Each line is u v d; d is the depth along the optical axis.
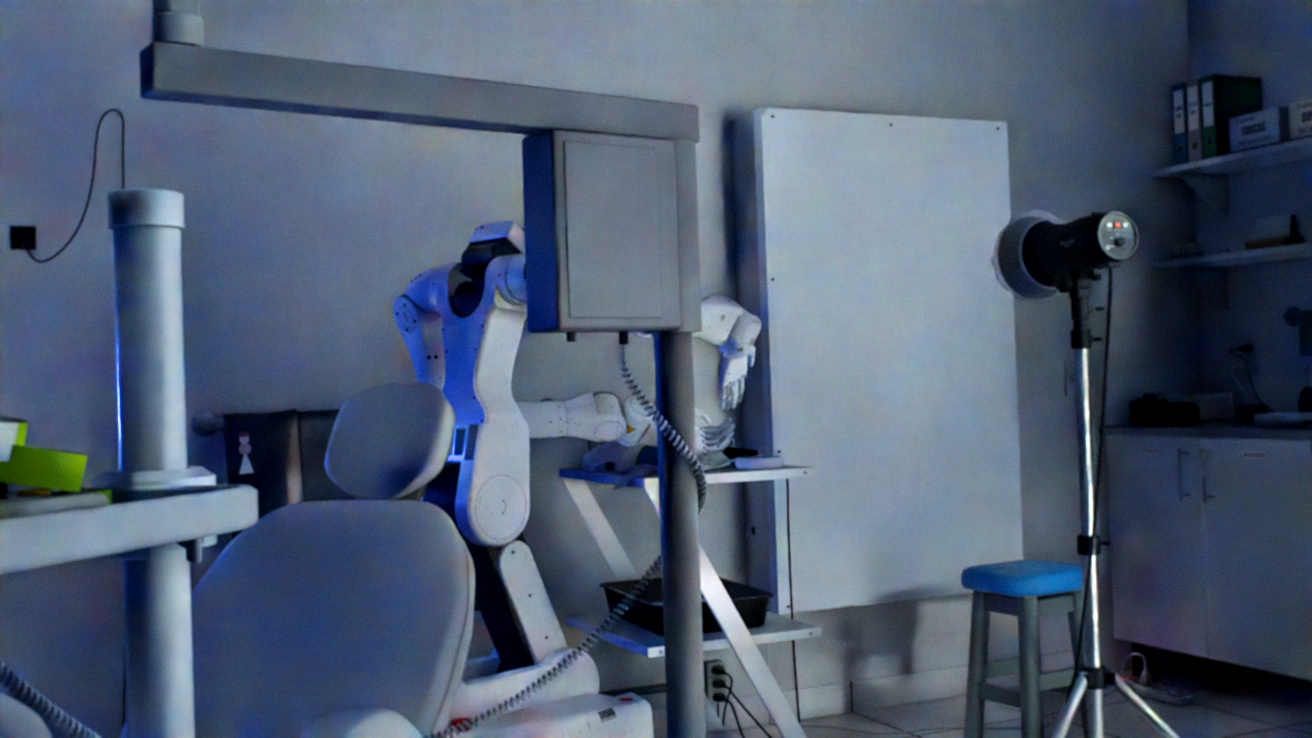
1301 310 4.309
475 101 1.527
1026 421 4.437
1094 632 2.709
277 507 3.356
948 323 4.087
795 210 3.877
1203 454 4.086
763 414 3.877
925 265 4.059
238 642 1.857
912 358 4.026
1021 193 4.454
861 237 3.966
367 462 2.087
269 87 1.388
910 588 3.995
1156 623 4.328
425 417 2.095
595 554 3.808
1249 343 4.548
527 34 3.767
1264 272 4.501
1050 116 4.512
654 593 3.520
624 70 3.884
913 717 4.031
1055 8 4.533
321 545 1.946
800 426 3.858
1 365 3.206
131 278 1.080
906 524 3.999
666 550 1.689
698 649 1.688
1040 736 3.425
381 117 1.489
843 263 3.940
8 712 1.666
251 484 3.334
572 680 2.793
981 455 4.120
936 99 4.325
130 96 3.340
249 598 1.914
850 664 4.138
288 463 3.369
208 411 3.390
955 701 4.212
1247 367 4.492
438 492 2.700
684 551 1.682
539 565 3.739
